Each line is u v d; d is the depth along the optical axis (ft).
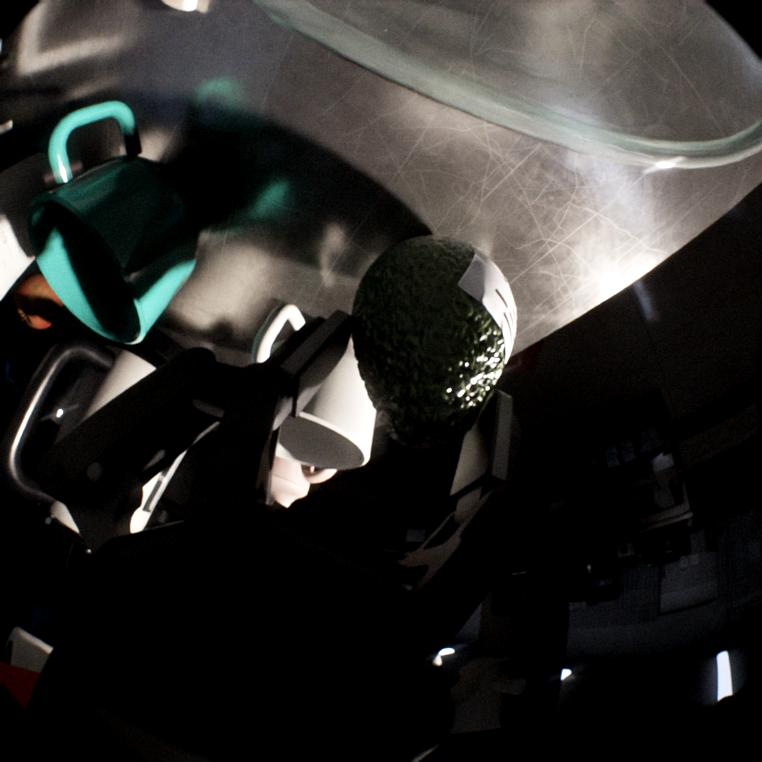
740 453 5.443
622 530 3.514
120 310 0.404
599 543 4.160
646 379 4.053
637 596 7.052
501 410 0.287
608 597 7.917
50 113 0.188
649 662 3.633
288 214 0.427
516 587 0.210
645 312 3.059
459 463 0.307
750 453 4.541
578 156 0.262
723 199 0.181
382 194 0.380
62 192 0.166
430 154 0.320
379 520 19.922
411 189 0.366
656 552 3.144
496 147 0.291
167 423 0.237
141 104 0.253
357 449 0.603
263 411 0.212
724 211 0.193
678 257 2.252
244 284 0.567
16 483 0.297
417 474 9.870
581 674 5.325
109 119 0.259
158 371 0.204
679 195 0.228
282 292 0.569
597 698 3.031
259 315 0.637
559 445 6.566
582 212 0.322
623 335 3.495
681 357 3.396
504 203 0.351
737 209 1.281
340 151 0.335
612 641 6.412
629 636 5.877
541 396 5.086
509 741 2.132
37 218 0.193
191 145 0.330
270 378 0.234
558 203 0.325
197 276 0.566
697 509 5.907
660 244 0.303
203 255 0.517
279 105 0.284
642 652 4.631
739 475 5.304
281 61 0.230
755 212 1.081
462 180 0.340
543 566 0.172
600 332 3.589
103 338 0.778
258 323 0.660
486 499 0.207
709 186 0.184
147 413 0.177
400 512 10.420
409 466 9.299
